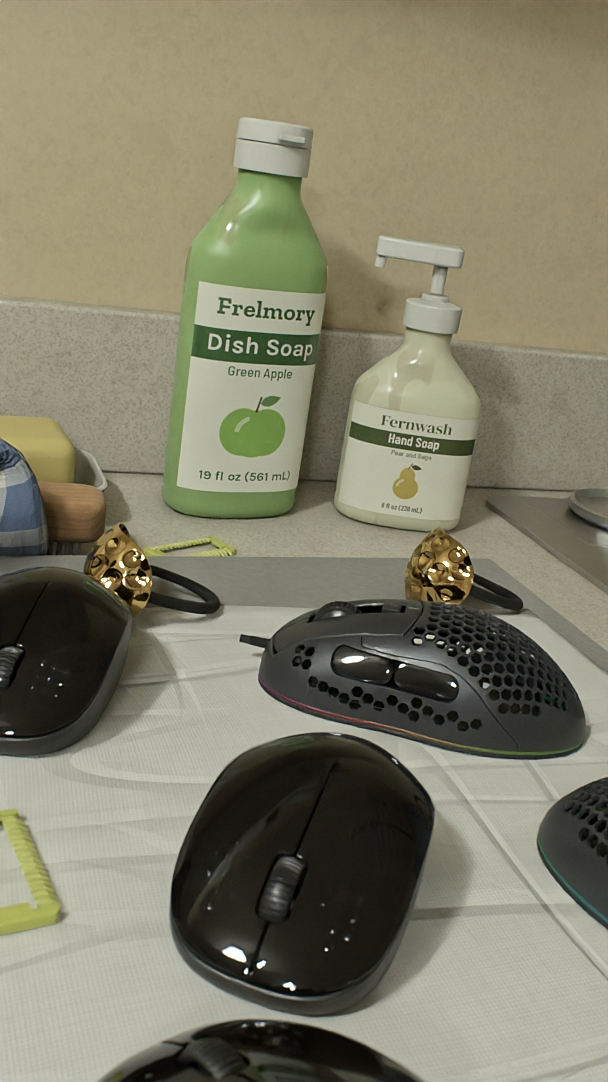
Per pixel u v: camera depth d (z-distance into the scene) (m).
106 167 0.614
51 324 0.618
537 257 0.724
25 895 0.276
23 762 0.332
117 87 0.601
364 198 0.670
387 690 0.378
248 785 0.282
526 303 0.734
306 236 0.576
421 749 0.376
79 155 0.607
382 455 0.625
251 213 0.558
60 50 0.585
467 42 0.655
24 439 0.550
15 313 0.610
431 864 0.314
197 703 0.383
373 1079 0.196
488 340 0.735
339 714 0.383
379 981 0.259
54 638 0.349
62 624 0.355
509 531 0.671
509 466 0.755
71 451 0.559
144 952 0.264
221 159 0.633
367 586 0.516
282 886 0.255
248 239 0.561
